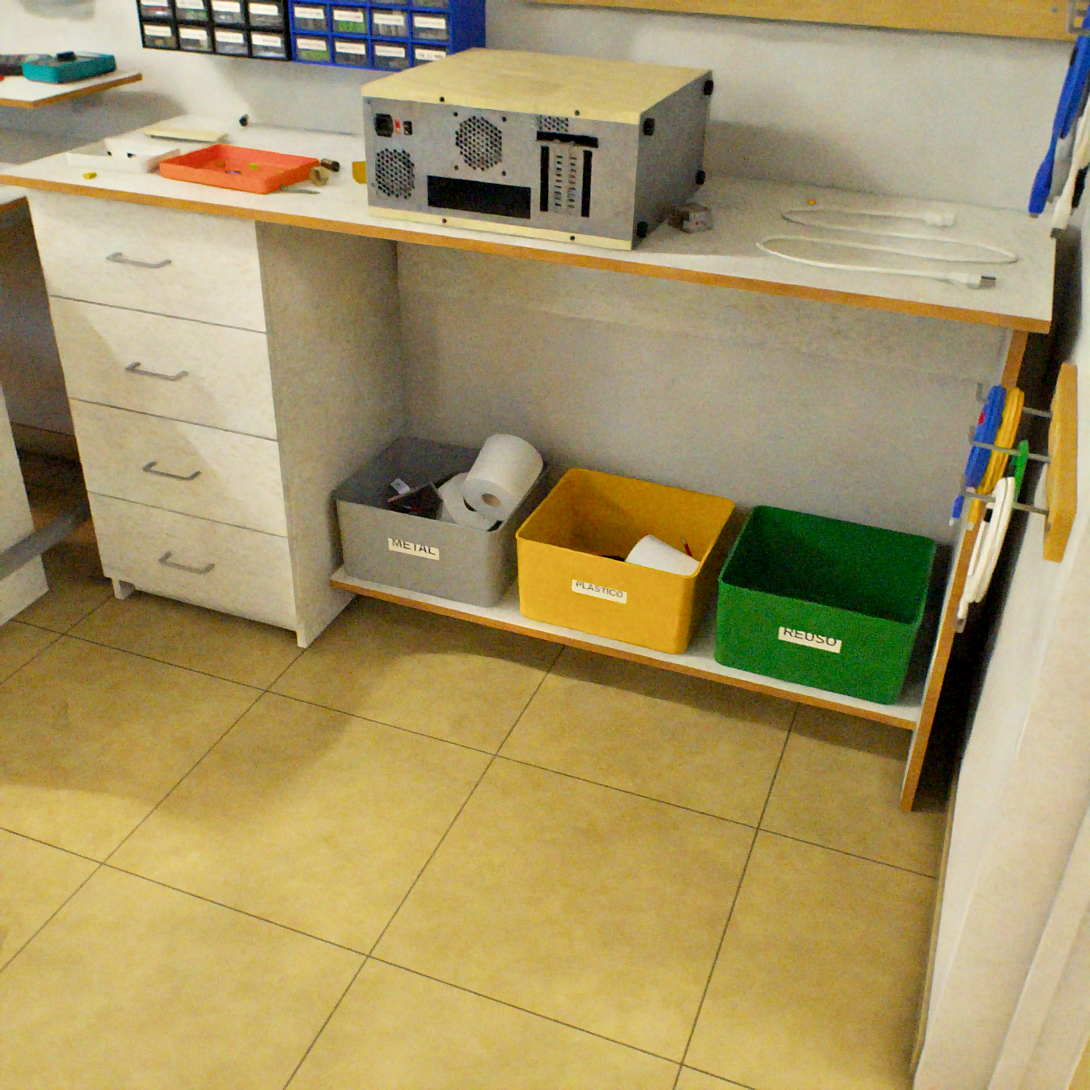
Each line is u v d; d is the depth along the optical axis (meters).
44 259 2.004
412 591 2.216
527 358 2.298
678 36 1.912
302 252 1.958
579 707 2.125
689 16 1.891
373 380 2.290
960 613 1.270
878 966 1.654
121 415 2.113
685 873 1.794
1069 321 1.682
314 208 1.776
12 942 1.658
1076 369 1.409
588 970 1.639
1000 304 1.479
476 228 1.691
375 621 2.338
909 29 1.786
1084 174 1.134
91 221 1.930
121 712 2.086
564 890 1.761
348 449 2.252
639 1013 1.581
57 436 2.862
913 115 1.842
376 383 2.305
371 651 2.254
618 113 1.540
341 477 2.249
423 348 2.373
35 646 2.245
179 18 2.082
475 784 1.950
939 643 1.748
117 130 2.388
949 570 2.018
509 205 1.739
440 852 1.820
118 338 2.029
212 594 2.251
